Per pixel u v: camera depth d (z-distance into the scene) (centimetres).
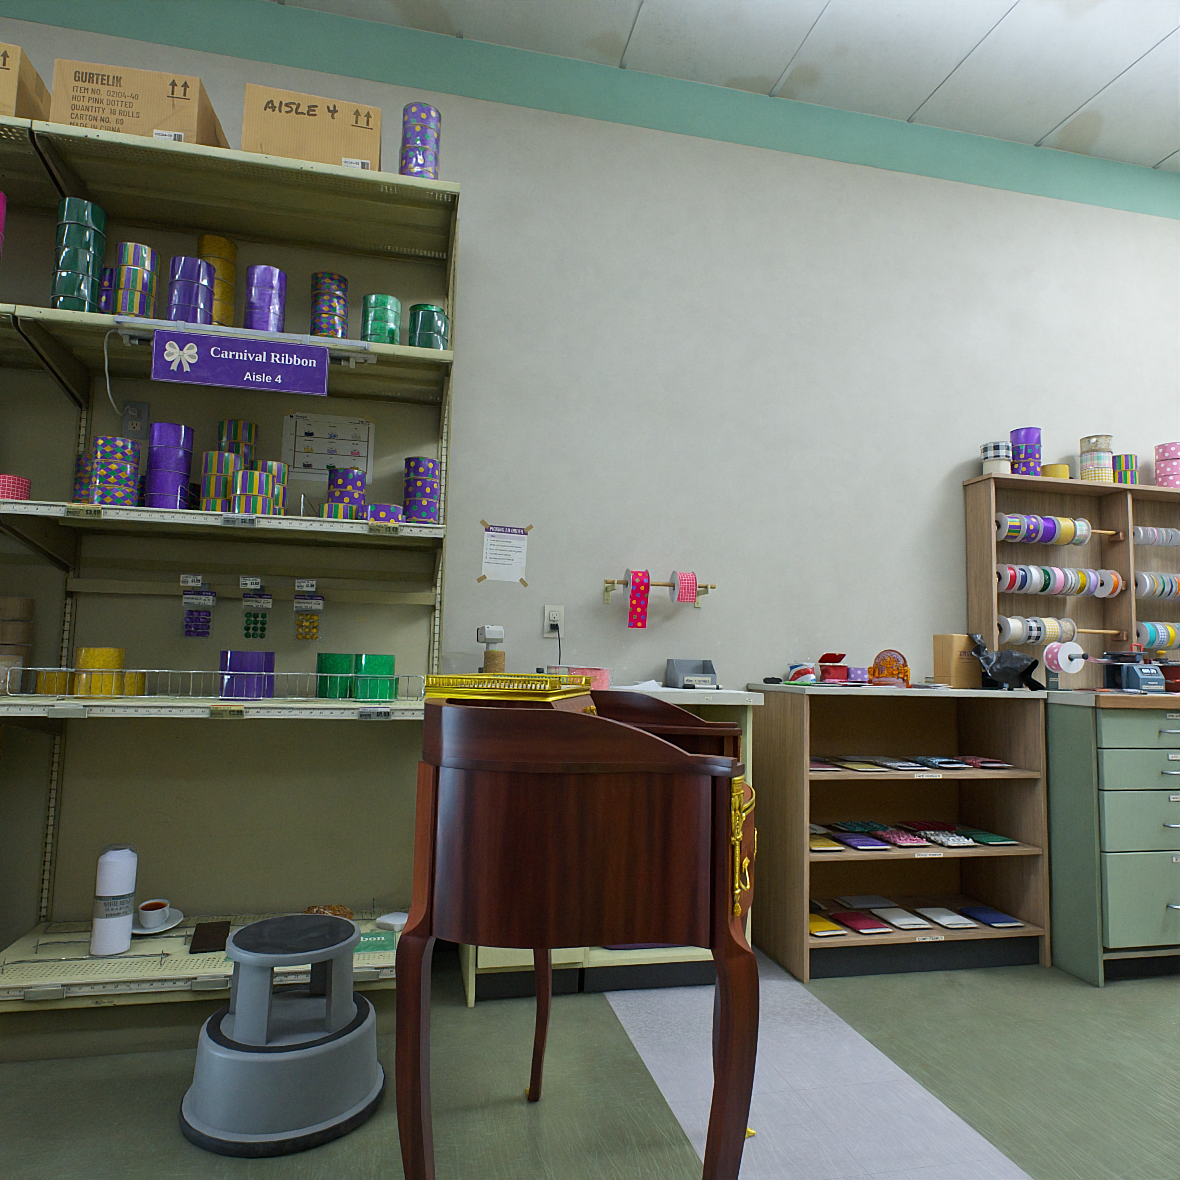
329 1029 168.1
